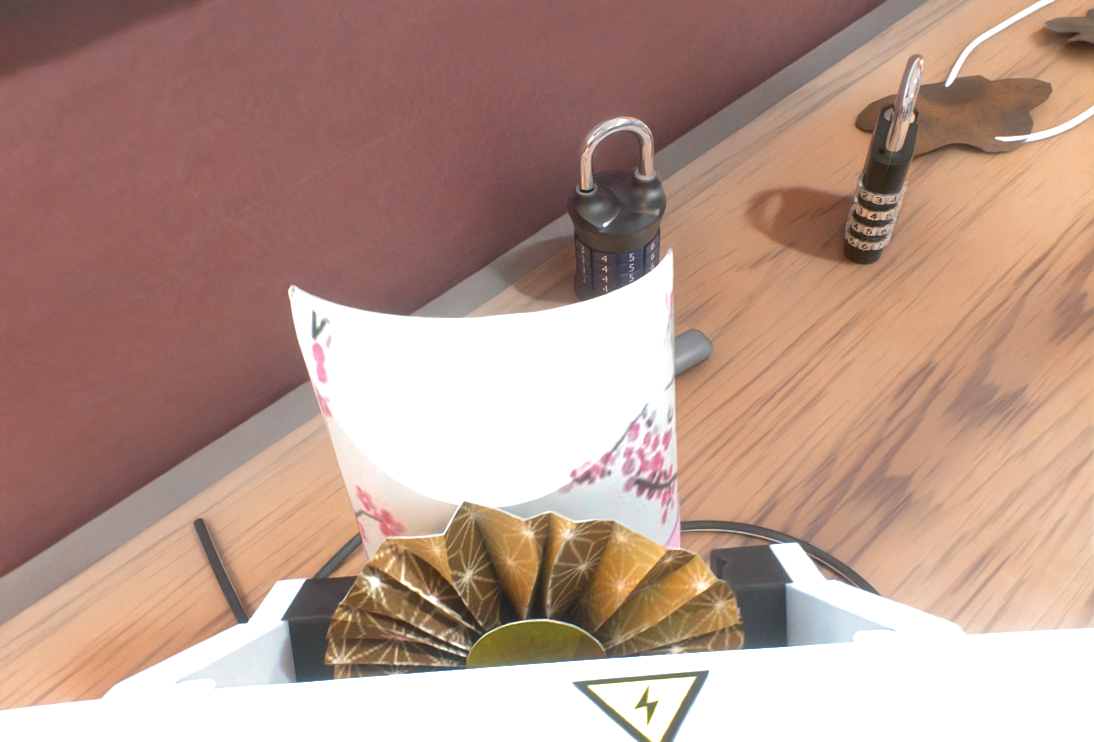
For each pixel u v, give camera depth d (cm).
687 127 43.8
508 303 36.7
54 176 23.7
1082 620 26.3
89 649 27.9
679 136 43.7
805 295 35.8
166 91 24.5
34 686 27.3
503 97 33.6
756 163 41.7
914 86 31.0
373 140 30.4
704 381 33.2
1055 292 34.9
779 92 48.2
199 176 26.6
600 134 30.5
